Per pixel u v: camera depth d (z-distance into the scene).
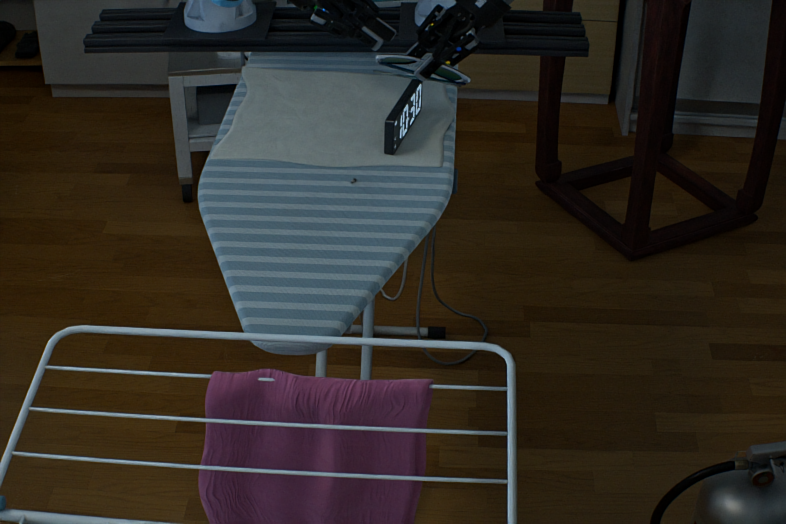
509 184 3.448
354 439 1.314
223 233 1.625
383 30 1.792
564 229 3.251
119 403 2.644
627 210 3.042
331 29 1.740
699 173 3.514
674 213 3.324
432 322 2.903
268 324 1.457
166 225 3.261
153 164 3.543
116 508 2.371
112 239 3.203
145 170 3.513
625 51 3.664
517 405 2.650
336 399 1.279
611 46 3.704
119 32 2.172
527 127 3.742
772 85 2.996
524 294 3.000
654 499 2.399
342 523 1.401
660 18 2.675
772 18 2.907
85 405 2.636
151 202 3.362
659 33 2.696
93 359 2.774
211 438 1.323
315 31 2.166
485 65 3.775
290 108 1.934
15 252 3.149
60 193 3.405
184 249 3.163
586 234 3.231
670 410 2.631
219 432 1.317
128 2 3.646
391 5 2.322
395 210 1.675
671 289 3.018
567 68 3.762
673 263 3.117
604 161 3.567
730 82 3.604
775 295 2.996
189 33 2.110
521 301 2.975
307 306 1.488
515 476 1.175
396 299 2.981
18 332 2.856
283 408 1.295
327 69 2.060
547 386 2.704
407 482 1.362
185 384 2.703
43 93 3.960
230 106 1.945
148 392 2.678
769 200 3.390
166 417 1.241
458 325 2.893
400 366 2.763
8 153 3.610
